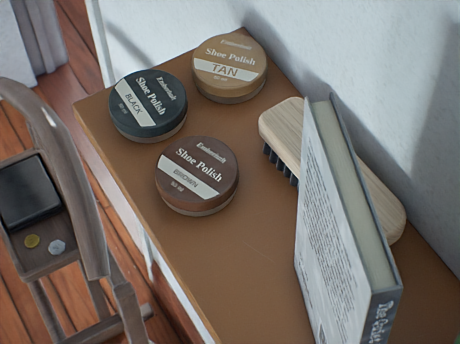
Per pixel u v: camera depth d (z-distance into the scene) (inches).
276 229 28.29
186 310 80.63
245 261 27.60
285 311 26.50
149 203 29.07
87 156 99.51
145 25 47.75
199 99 31.77
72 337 50.98
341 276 19.98
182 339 85.41
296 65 31.17
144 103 30.41
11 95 51.43
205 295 26.92
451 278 26.99
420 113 24.63
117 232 93.23
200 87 31.38
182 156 28.94
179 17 41.37
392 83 25.33
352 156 19.34
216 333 26.14
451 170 24.50
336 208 19.13
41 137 47.44
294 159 27.88
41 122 47.89
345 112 29.19
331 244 20.49
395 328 26.04
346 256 19.00
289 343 25.86
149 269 86.93
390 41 24.34
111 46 58.24
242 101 31.53
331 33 27.47
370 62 25.98
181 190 28.11
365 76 26.68
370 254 17.93
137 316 51.78
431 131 24.53
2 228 51.12
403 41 23.70
